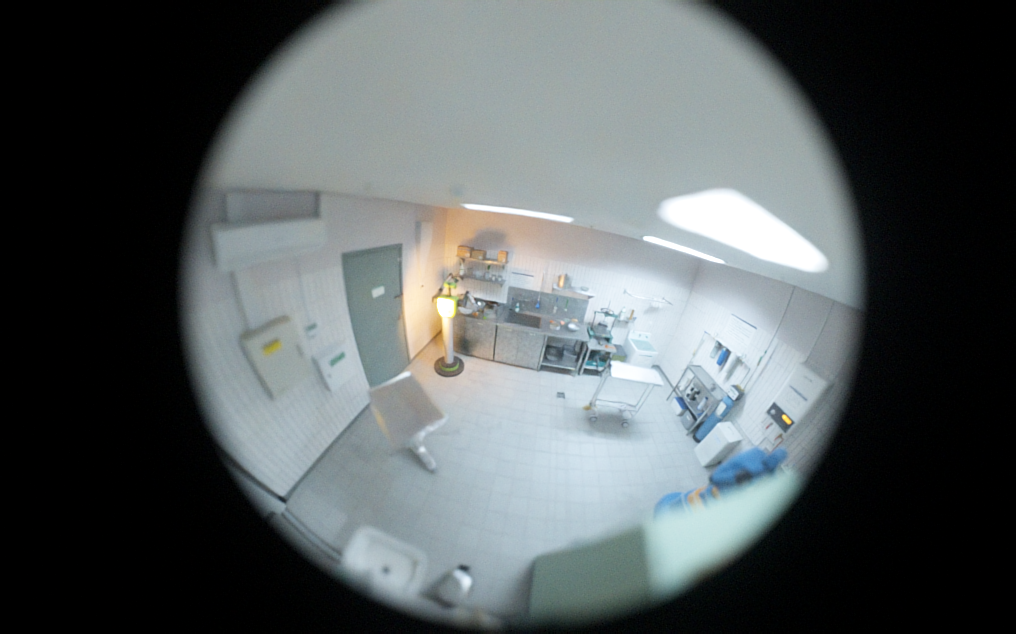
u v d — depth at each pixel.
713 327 2.482
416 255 2.781
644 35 0.068
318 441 1.125
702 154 0.202
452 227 3.498
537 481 1.574
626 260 3.274
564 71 0.136
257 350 0.646
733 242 0.694
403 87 0.162
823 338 0.706
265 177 0.398
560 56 0.116
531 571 0.711
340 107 0.170
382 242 2.013
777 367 1.199
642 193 0.524
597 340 3.431
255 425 0.563
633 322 3.430
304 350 1.130
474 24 0.082
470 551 0.825
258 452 0.509
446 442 1.859
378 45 0.085
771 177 0.149
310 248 1.028
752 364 1.578
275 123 0.138
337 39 0.059
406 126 0.279
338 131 0.245
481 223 3.414
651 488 1.401
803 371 0.759
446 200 1.872
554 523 1.141
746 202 0.269
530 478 1.603
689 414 2.202
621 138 0.252
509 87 0.176
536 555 0.797
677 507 0.965
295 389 0.996
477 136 0.338
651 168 0.328
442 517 1.063
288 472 0.695
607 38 0.083
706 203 0.344
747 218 0.301
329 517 0.656
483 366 3.335
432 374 2.886
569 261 3.421
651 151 0.260
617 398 2.906
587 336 3.173
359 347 1.827
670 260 3.143
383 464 1.369
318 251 1.206
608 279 3.420
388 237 2.097
